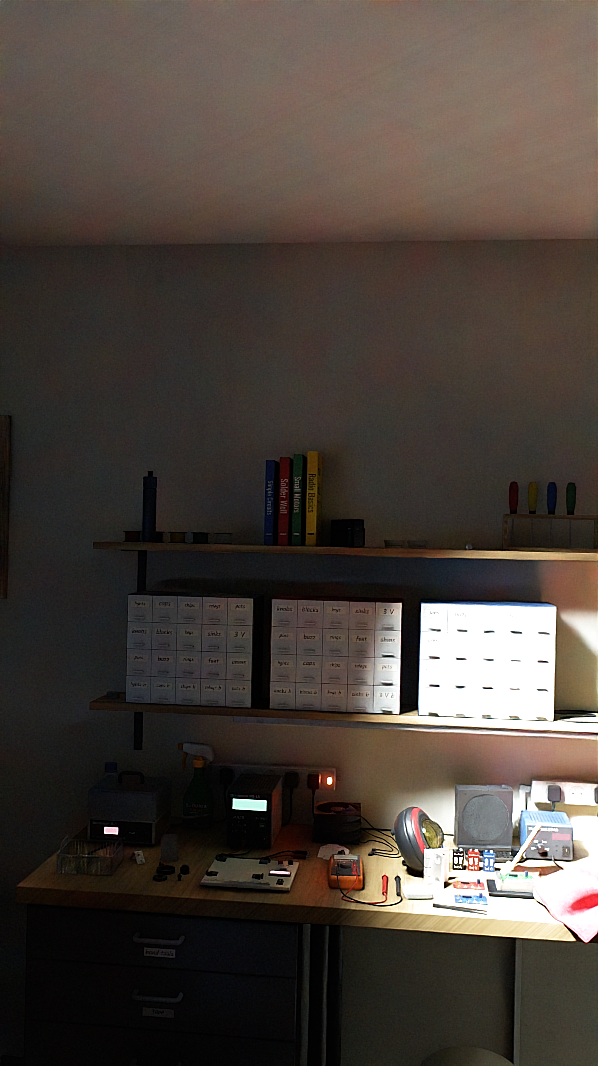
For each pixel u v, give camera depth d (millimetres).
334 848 2484
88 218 2537
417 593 2664
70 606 2780
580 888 2077
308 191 2303
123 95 1823
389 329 2673
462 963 2649
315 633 2515
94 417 2771
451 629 2474
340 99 1819
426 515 2661
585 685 2611
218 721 2729
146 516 2584
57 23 1571
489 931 2050
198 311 2736
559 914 2053
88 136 2014
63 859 2310
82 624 2776
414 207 2397
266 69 1709
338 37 1595
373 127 1939
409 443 2666
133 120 1932
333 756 2691
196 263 2736
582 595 2612
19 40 1628
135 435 2757
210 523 2732
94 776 2771
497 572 2638
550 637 2445
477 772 2644
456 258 2651
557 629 2619
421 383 2662
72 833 2779
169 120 1928
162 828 2535
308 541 2530
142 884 2200
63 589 2782
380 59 1665
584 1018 2611
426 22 1543
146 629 2568
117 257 2763
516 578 2632
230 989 2129
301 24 1557
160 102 1849
